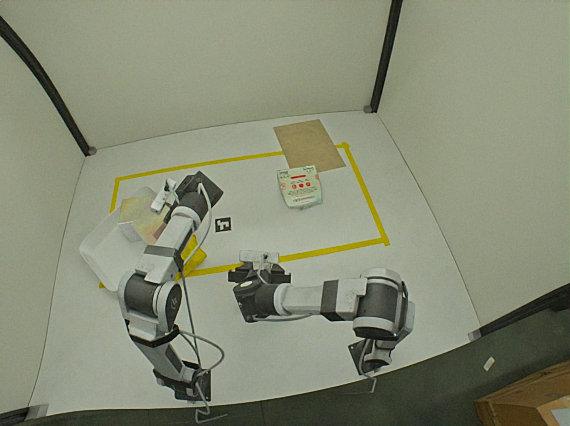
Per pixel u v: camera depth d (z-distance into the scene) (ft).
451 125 2.645
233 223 3.182
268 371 2.351
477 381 4.324
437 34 2.449
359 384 4.465
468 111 2.344
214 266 2.900
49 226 2.775
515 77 1.710
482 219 2.420
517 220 1.972
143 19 2.586
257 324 2.587
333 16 3.023
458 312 2.611
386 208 3.309
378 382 4.470
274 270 2.312
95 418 3.903
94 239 2.919
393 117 3.817
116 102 3.349
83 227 3.122
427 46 2.673
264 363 2.390
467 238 2.680
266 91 3.779
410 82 3.200
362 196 3.400
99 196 3.385
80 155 3.653
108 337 2.430
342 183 3.504
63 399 2.056
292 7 2.864
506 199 2.073
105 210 3.264
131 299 1.368
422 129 3.187
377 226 3.173
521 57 1.616
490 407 3.695
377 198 3.386
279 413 4.201
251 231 3.129
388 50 3.426
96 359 2.293
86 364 2.253
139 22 2.600
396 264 2.922
